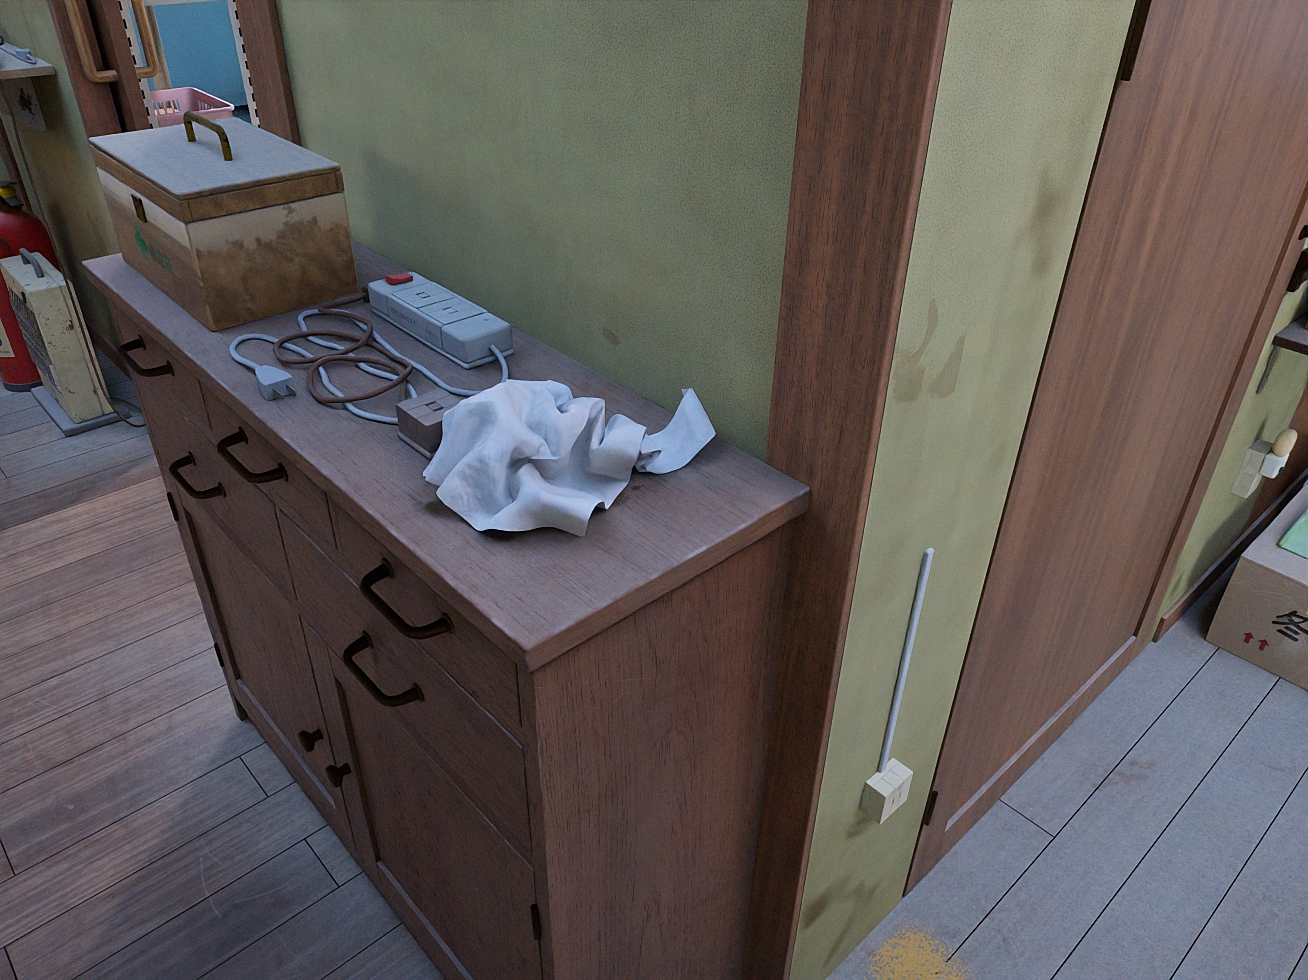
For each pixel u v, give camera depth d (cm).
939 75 59.2
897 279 65.6
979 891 135.5
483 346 95.0
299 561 98.3
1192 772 154.1
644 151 80.8
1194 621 184.7
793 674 89.8
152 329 103.2
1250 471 168.7
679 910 98.8
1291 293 142.7
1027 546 109.4
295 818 142.9
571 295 96.0
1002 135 67.1
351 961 124.9
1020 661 127.0
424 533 72.5
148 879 134.1
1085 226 82.2
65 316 220.6
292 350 97.4
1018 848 141.5
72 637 173.9
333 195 103.8
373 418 86.0
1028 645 126.4
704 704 84.3
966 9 58.1
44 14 195.1
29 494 211.0
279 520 98.6
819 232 68.8
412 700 84.7
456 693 78.4
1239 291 125.3
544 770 71.6
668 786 86.0
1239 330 133.2
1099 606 143.8
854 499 75.8
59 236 260.4
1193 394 130.7
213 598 140.1
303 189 101.2
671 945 101.1
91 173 212.8
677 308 84.9
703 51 72.2
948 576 95.0
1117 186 83.3
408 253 117.9
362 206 122.4
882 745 102.3
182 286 102.7
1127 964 127.1
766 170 71.9
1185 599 181.1
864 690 92.4
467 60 94.6
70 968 123.3
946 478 84.9
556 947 84.2
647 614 72.4
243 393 90.0
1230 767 155.1
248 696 146.0
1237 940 130.2
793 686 90.4
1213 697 168.0
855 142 63.9
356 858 136.3
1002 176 69.5
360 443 83.1
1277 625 168.9
